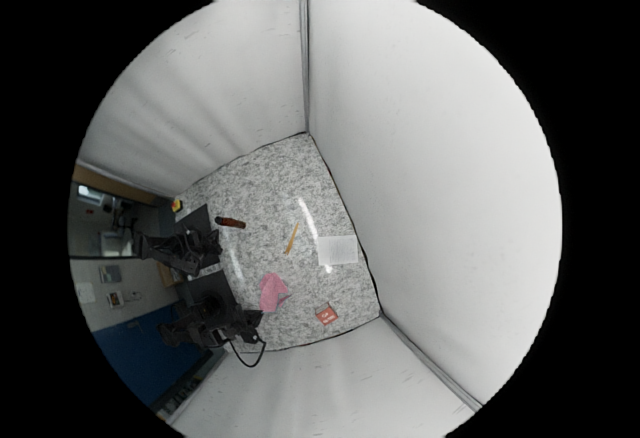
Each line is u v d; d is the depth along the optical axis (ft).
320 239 2.419
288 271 2.362
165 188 1.970
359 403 0.660
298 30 0.479
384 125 0.791
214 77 0.763
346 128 1.252
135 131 0.503
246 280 2.331
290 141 2.603
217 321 2.136
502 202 0.215
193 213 2.350
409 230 1.008
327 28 0.356
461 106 0.211
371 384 0.900
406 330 1.444
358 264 2.386
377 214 1.455
